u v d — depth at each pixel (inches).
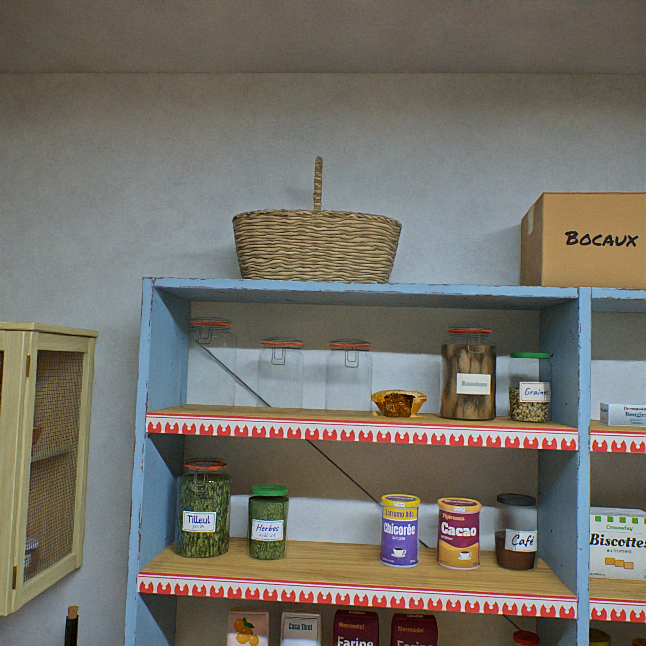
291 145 64.14
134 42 59.46
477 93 63.21
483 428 49.36
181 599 61.76
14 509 50.00
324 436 50.15
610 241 50.57
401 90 63.76
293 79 64.61
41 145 65.97
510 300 52.92
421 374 61.68
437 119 63.31
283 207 63.76
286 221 51.93
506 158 62.56
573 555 49.05
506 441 49.17
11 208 65.72
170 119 65.21
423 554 57.58
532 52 58.84
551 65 61.20
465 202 62.54
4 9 54.50
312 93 64.37
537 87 62.84
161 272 64.16
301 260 52.19
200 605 61.60
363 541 60.96
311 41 58.20
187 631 61.51
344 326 62.51
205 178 64.52
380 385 61.88
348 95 64.10
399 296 52.73
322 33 56.73
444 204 62.67
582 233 50.87
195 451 62.67
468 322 61.72
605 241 50.61
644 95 62.07
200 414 51.02
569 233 50.99
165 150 65.01
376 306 62.43
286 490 55.68
